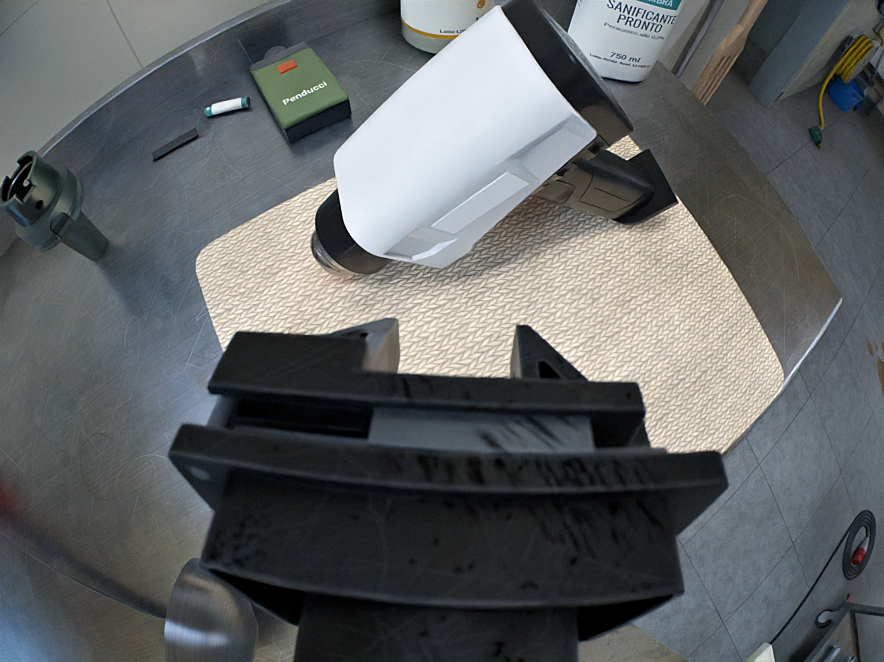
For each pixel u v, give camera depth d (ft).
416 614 0.184
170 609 0.507
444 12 0.995
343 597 0.201
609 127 0.522
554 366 0.395
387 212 0.642
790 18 3.826
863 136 5.891
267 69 1.028
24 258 0.926
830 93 6.051
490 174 0.573
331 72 1.134
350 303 0.919
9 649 0.524
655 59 1.087
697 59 2.814
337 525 0.210
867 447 3.831
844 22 3.301
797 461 3.772
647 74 1.161
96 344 0.872
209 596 0.569
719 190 1.091
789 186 4.915
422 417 0.259
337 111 1.036
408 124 0.596
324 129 1.066
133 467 0.799
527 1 0.462
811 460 3.777
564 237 0.989
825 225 4.792
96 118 0.883
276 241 0.952
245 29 0.990
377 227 0.664
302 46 1.058
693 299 0.966
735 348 0.937
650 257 0.990
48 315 0.882
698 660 3.113
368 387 0.264
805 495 3.654
